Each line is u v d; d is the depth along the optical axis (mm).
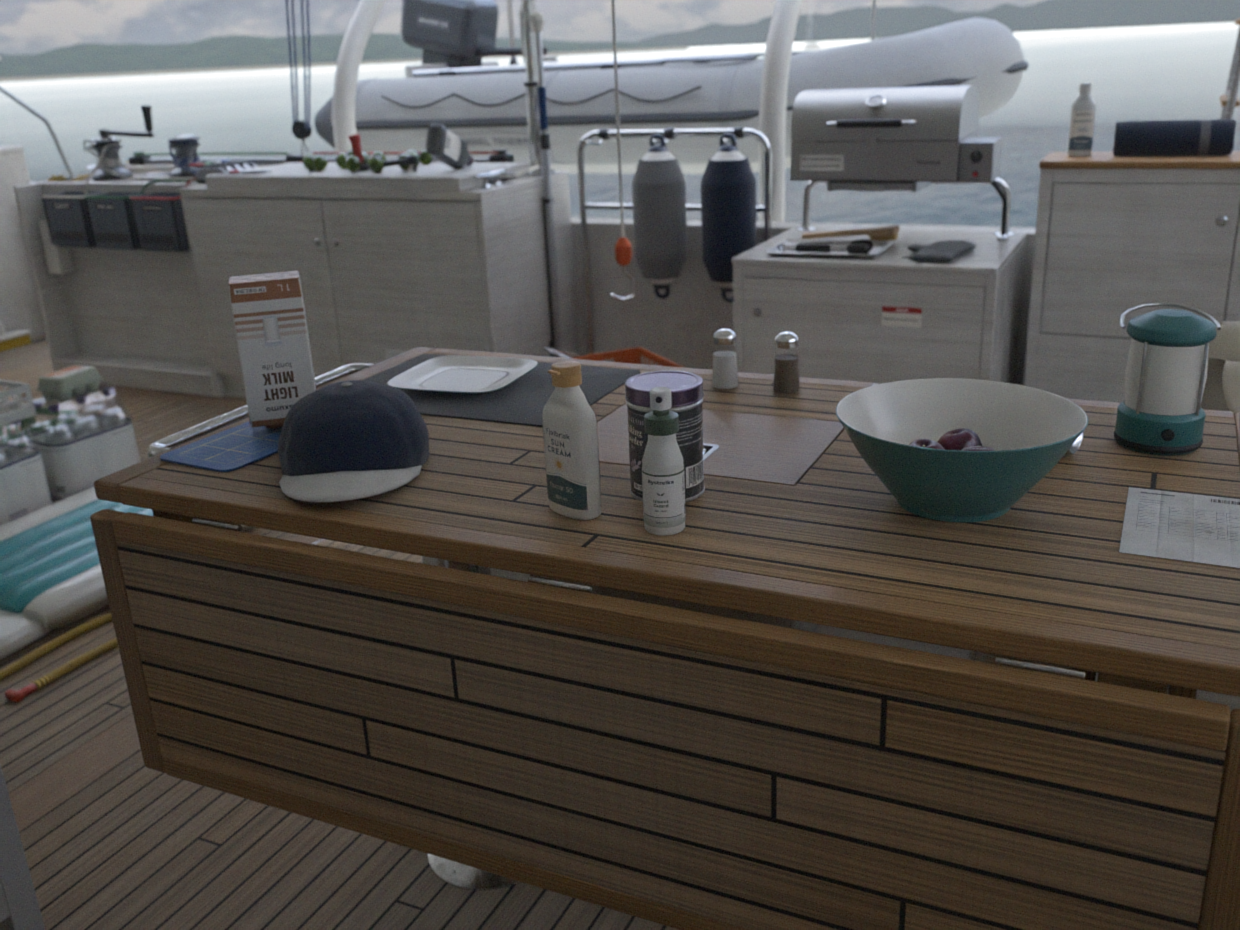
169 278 4510
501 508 1248
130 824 1945
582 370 1761
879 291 3191
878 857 1038
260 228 4073
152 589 1360
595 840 1183
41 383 3311
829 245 3289
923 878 1025
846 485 1267
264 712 1346
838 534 1143
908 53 4538
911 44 4560
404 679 1226
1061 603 985
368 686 1254
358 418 1315
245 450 1462
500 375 1727
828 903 1080
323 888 1773
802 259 3258
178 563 1324
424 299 3868
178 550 1316
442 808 1268
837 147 3278
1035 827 960
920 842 1014
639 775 1129
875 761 1006
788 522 1177
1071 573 1038
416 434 1364
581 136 4949
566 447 1181
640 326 4223
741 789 1080
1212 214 3086
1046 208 3259
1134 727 893
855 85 4551
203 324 4348
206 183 4117
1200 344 1268
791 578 1054
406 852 1845
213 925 1707
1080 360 3356
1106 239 3219
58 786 2058
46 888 1801
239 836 1902
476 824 1253
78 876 1824
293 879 1795
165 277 4518
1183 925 931
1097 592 1001
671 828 1133
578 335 4349
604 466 1359
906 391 1286
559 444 1187
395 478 1314
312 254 4011
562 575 1125
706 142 4737
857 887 1059
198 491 1338
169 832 1920
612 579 1101
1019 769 948
